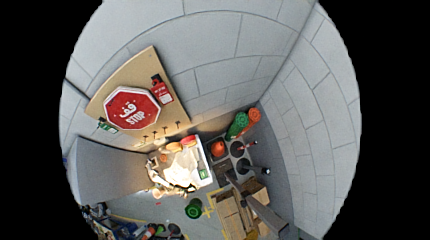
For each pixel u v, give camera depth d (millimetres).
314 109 363
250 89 728
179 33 215
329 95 214
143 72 242
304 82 392
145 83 283
